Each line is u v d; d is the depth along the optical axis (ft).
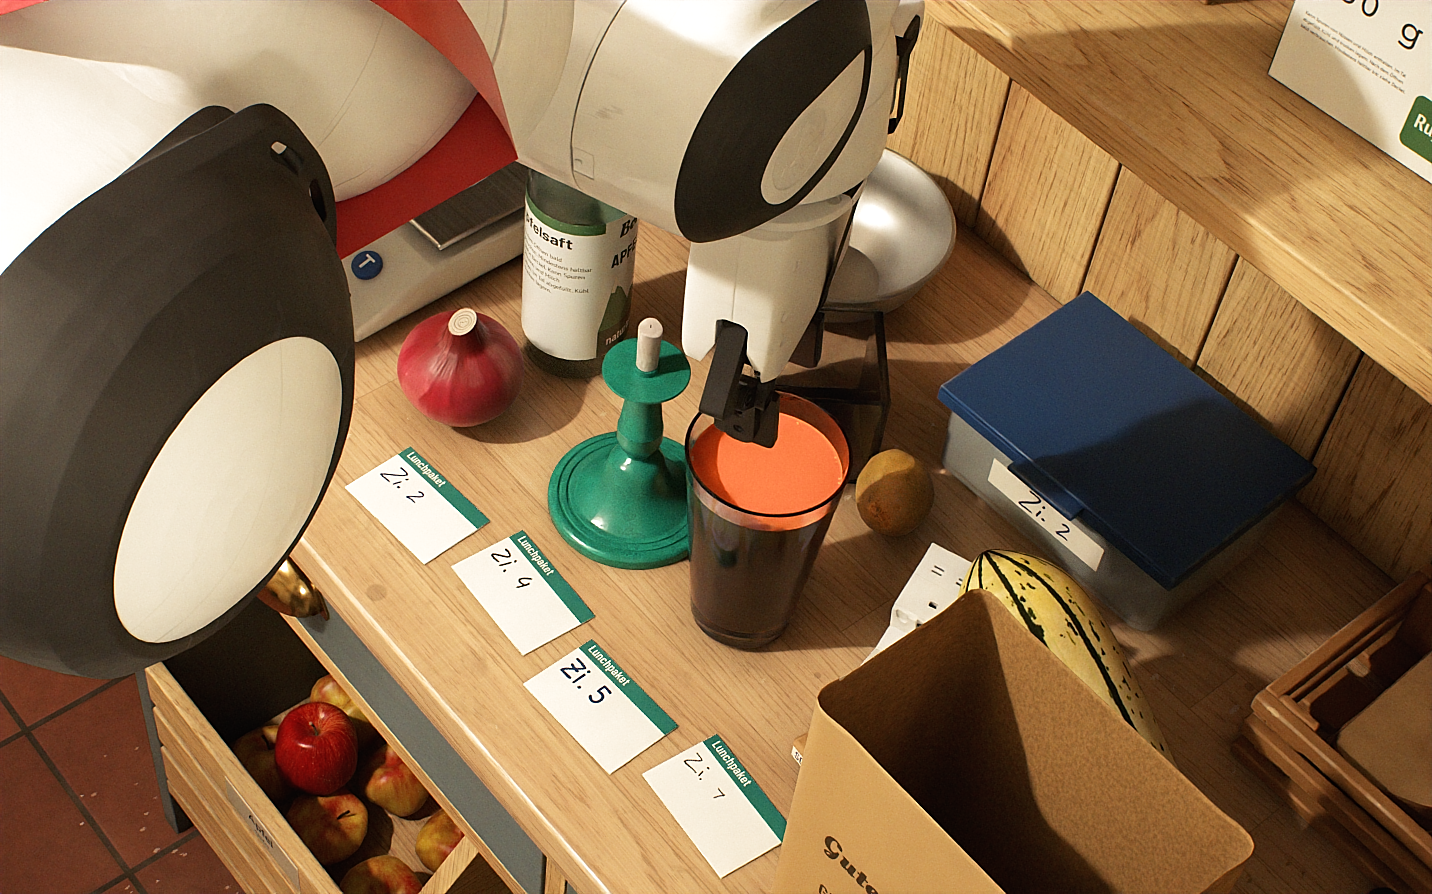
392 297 4.366
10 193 1.288
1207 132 3.044
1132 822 3.112
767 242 2.976
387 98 1.631
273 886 6.014
